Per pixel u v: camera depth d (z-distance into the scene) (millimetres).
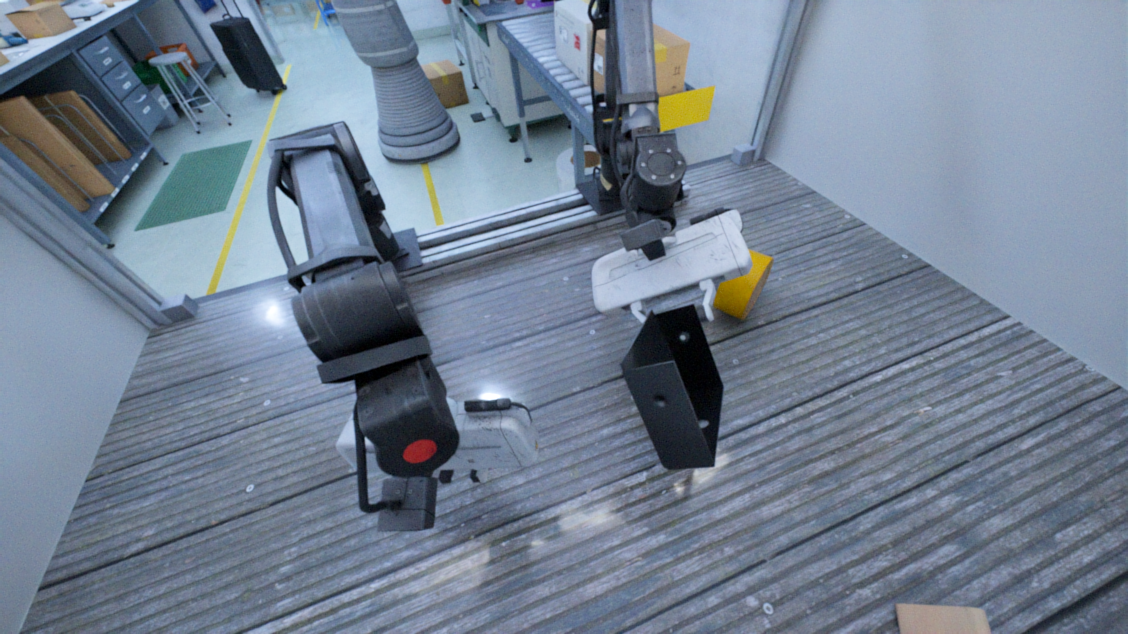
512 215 892
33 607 488
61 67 2735
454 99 3580
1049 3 523
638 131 552
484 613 450
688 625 430
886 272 750
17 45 2586
